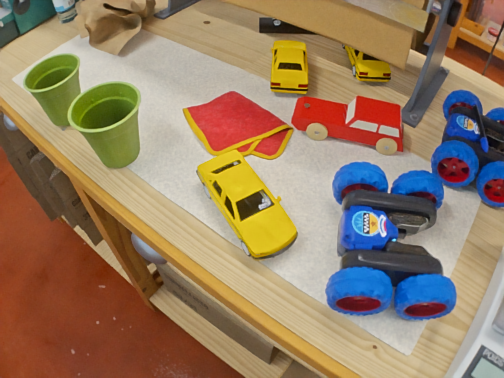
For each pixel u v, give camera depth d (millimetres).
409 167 623
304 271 511
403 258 446
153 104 716
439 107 727
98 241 1389
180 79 763
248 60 807
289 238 506
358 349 447
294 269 513
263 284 503
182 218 565
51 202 1398
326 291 446
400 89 757
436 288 406
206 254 529
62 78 682
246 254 523
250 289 498
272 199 528
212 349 1168
